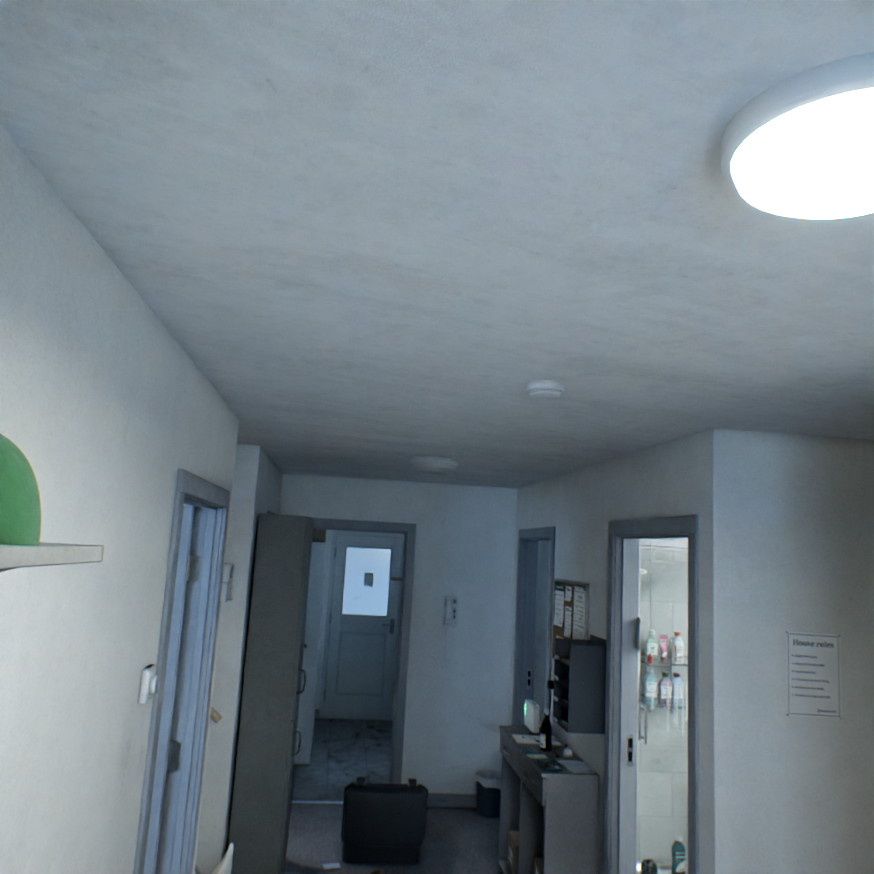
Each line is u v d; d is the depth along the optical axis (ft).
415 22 2.516
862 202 3.007
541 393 7.535
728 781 8.982
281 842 13.315
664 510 10.840
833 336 5.615
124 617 5.763
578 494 14.831
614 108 2.930
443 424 10.476
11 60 2.857
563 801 12.246
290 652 13.756
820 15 2.396
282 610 13.839
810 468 9.653
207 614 9.862
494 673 19.316
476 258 4.487
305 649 21.981
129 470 5.598
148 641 6.571
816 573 9.470
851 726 9.255
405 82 2.838
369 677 27.829
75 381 4.379
